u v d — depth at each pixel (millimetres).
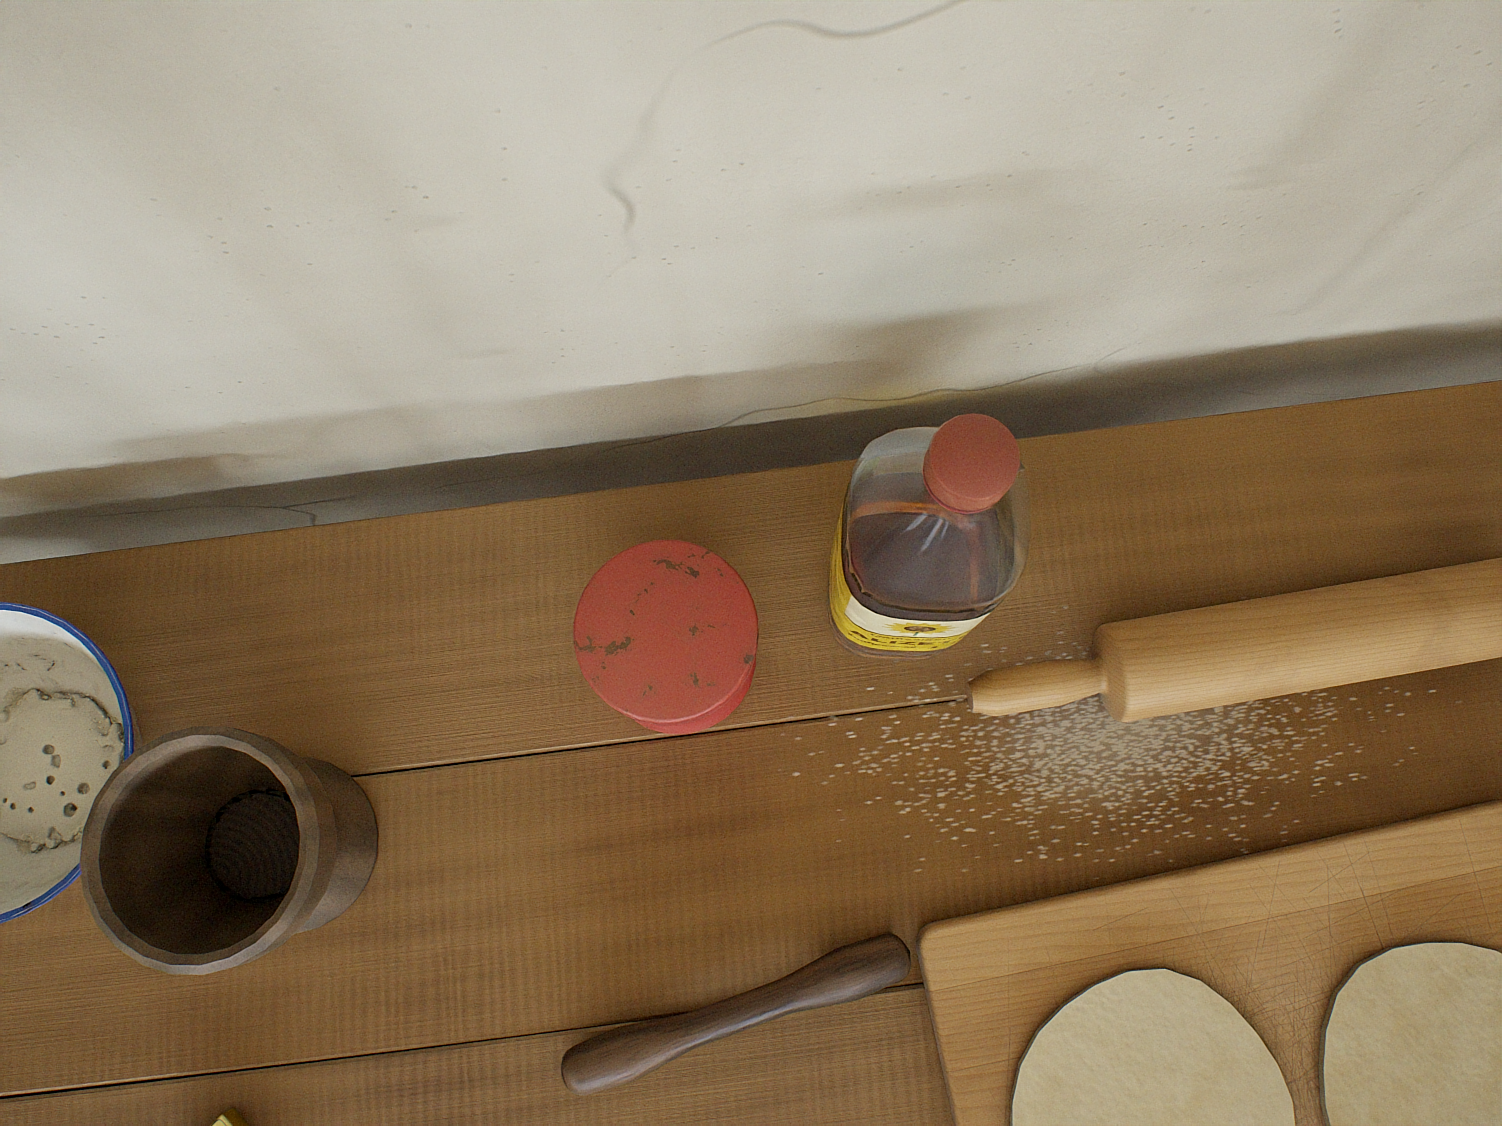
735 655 584
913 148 440
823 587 693
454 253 473
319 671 684
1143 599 690
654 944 650
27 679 669
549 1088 633
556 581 695
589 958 649
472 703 680
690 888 657
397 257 470
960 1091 611
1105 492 704
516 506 705
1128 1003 614
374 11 332
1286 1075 611
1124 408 788
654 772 671
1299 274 601
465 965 648
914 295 569
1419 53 417
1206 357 708
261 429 629
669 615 588
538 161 417
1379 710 675
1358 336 705
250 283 475
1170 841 660
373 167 407
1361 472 706
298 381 575
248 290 480
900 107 413
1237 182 496
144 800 574
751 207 468
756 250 504
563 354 585
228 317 501
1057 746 672
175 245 439
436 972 648
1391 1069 605
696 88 387
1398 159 493
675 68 375
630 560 595
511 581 695
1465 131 476
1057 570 694
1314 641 627
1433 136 477
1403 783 666
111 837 556
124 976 648
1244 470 707
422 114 382
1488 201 543
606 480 799
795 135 422
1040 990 622
